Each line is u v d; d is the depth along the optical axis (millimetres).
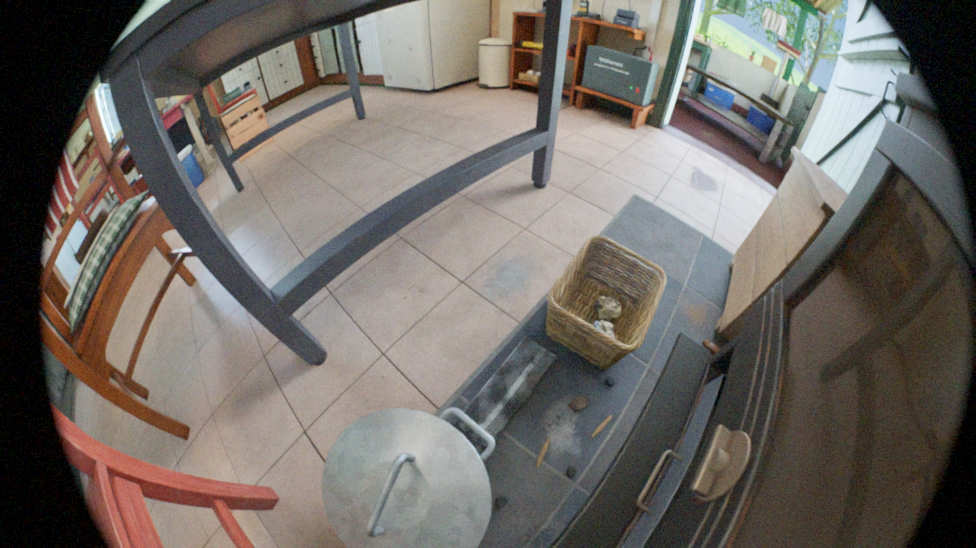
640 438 338
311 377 549
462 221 840
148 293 643
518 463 477
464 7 1266
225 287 296
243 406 481
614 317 618
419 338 620
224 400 478
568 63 1493
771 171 1430
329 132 1346
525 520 415
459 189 633
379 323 637
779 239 451
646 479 305
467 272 729
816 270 166
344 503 252
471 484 285
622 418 525
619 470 314
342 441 301
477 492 281
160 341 526
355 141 1220
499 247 782
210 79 514
